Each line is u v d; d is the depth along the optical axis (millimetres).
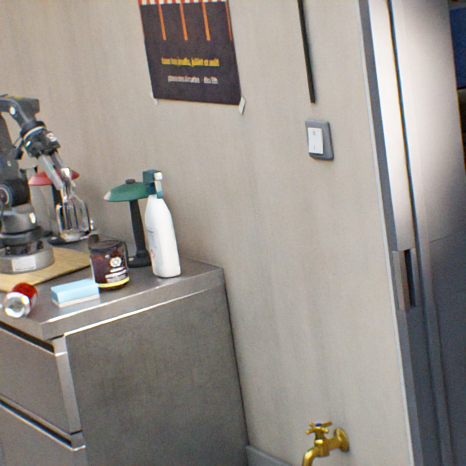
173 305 3203
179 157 3320
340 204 2777
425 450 2757
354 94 2641
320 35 2688
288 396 3158
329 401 3007
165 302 3191
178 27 3159
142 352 3172
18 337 3226
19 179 3468
